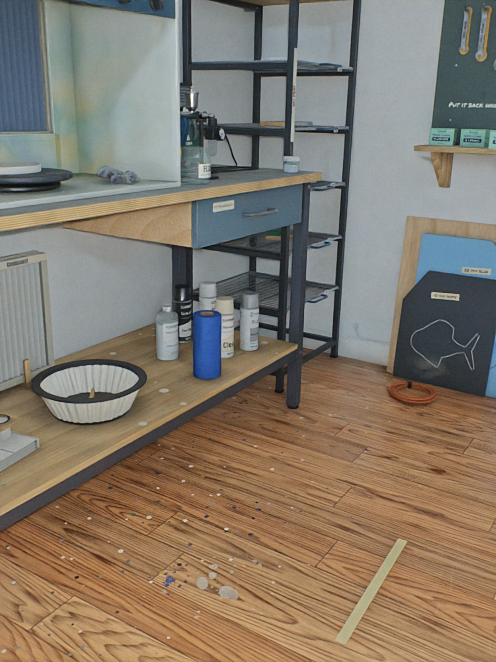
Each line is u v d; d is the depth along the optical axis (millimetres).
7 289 1926
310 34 2800
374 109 2734
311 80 2848
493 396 2663
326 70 2723
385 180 2783
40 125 1843
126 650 1396
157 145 1778
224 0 2626
